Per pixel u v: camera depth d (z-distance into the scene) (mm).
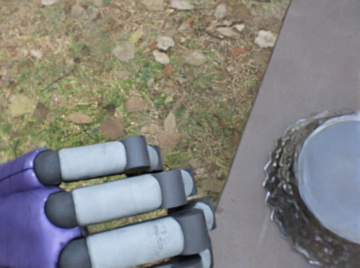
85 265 331
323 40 620
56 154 356
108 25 1727
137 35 1701
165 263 364
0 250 367
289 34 626
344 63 603
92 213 341
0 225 363
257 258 500
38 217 337
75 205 340
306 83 592
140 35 1700
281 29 630
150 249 344
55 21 1742
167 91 1596
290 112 575
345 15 637
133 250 340
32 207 342
